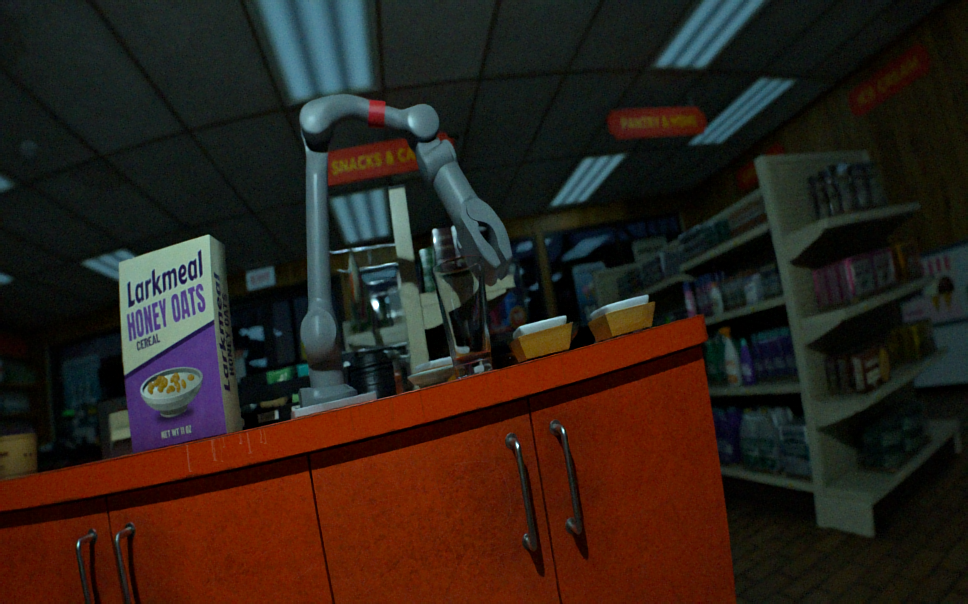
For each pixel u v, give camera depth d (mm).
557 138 3635
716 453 723
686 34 2558
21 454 547
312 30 1883
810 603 1212
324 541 579
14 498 457
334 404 716
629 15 2329
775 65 3071
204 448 540
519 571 631
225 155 2560
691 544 693
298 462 585
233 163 2673
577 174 4474
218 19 1631
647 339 695
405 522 606
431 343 2177
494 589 620
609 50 2618
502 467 644
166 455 526
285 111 2375
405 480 614
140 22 1460
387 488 607
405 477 614
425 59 2333
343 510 590
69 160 1968
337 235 4401
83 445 2967
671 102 3413
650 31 2497
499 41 2344
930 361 1568
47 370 3919
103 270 3339
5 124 1501
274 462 578
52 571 476
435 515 616
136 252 3286
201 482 551
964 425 1805
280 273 4676
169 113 2021
